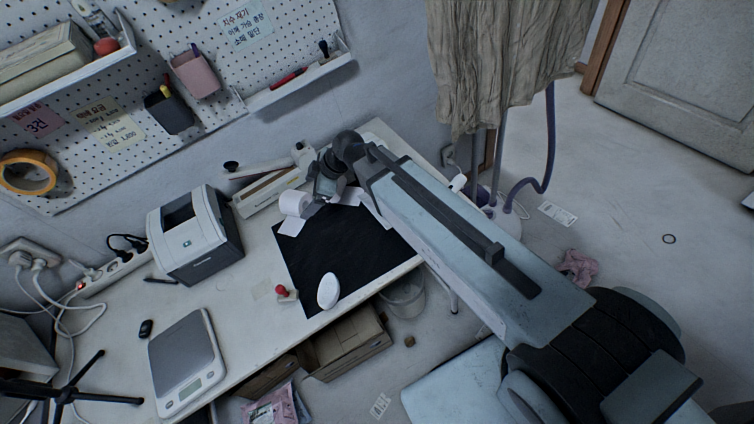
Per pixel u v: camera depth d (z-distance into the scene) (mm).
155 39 773
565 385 317
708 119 1560
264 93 957
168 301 969
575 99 2080
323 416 1366
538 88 995
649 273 1397
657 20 1531
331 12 947
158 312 954
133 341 916
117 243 1080
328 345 1525
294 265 939
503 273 410
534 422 346
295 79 963
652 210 1552
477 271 424
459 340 1415
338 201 1038
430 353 1412
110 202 984
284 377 1476
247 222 1082
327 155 753
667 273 1381
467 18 718
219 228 908
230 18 819
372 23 1028
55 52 591
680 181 1603
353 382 1415
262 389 1428
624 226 1538
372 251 906
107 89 793
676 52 1528
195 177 1066
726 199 1502
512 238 440
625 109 1876
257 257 988
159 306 966
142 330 916
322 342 1540
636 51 1668
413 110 1349
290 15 882
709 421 414
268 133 1094
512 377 359
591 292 381
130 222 1056
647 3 1521
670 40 1523
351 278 873
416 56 1187
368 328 1527
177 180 1043
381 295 1349
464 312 1478
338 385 1422
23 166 805
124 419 794
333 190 802
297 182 1104
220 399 1503
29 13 650
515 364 378
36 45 613
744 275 1313
